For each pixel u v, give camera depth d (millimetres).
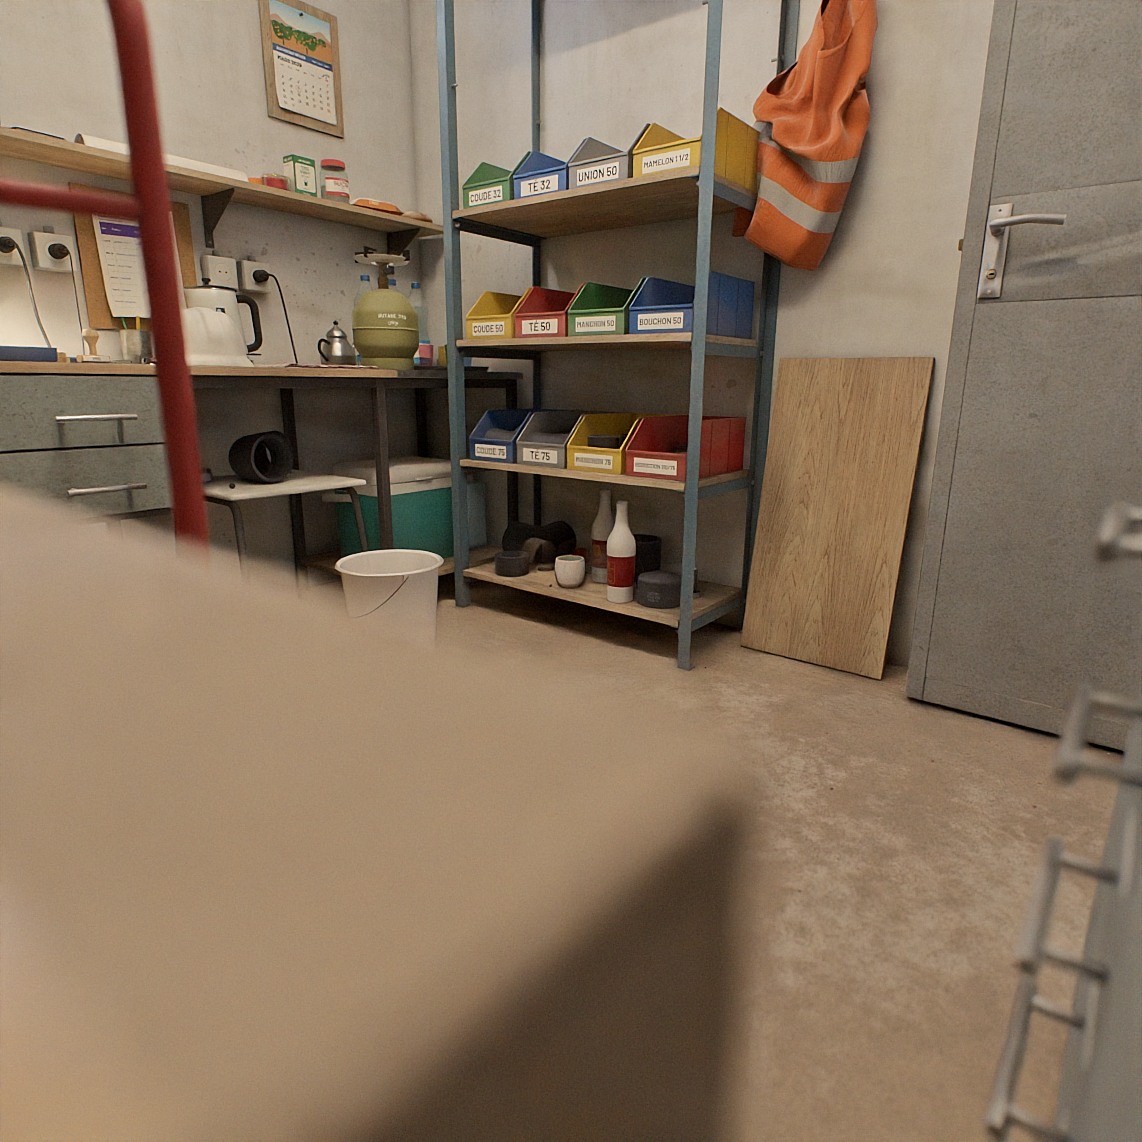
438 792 82
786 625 2007
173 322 580
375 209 2463
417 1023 53
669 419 2089
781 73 1802
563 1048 66
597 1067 71
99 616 139
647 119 2121
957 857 1172
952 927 1020
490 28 2398
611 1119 76
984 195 1461
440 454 2933
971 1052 830
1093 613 1481
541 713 101
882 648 1857
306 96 2340
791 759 1470
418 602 1880
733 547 2211
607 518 2213
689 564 1851
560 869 69
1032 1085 791
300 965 57
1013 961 961
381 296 2188
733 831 90
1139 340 1357
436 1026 53
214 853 71
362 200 2431
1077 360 1420
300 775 85
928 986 920
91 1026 52
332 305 2541
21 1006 53
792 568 1992
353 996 55
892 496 1832
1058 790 1369
